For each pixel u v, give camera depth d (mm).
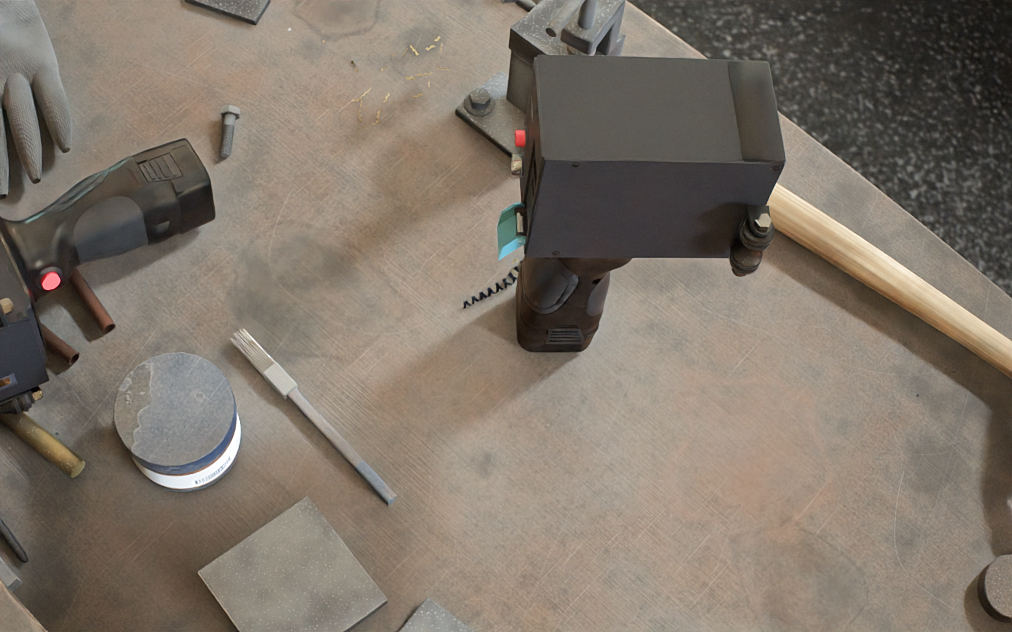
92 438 820
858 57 1998
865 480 798
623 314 852
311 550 779
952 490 794
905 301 834
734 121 631
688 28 2022
